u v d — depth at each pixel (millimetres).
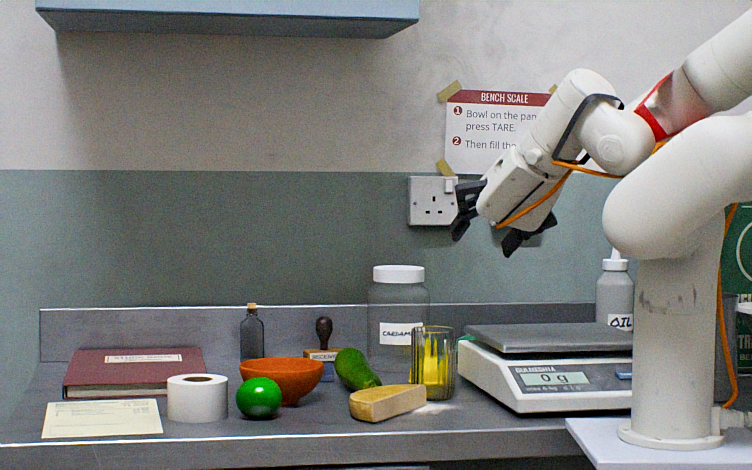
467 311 2152
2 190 2029
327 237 2130
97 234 2061
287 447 1528
